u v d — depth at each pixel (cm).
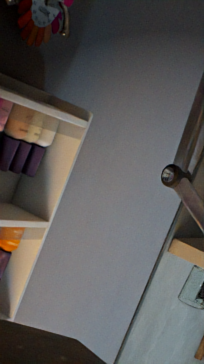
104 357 177.5
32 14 82.3
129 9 110.6
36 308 126.6
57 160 97.6
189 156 92.2
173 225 182.2
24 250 99.4
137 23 115.3
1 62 86.1
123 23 110.8
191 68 146.9
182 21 132.0
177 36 132.9
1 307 100.7
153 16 119.7
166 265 194.2
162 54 130.0
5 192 97.2
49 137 93.3
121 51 114.3
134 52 118.8
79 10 97.3
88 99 110.9
